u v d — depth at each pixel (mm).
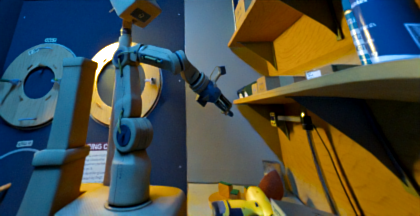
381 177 651
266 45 1287
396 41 368
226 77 1366
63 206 679
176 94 1344
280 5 855
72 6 1607
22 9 1619
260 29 1103
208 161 1208
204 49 1438
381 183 656
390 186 637
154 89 1343
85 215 609
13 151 1283
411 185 583
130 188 622
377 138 616
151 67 1392
